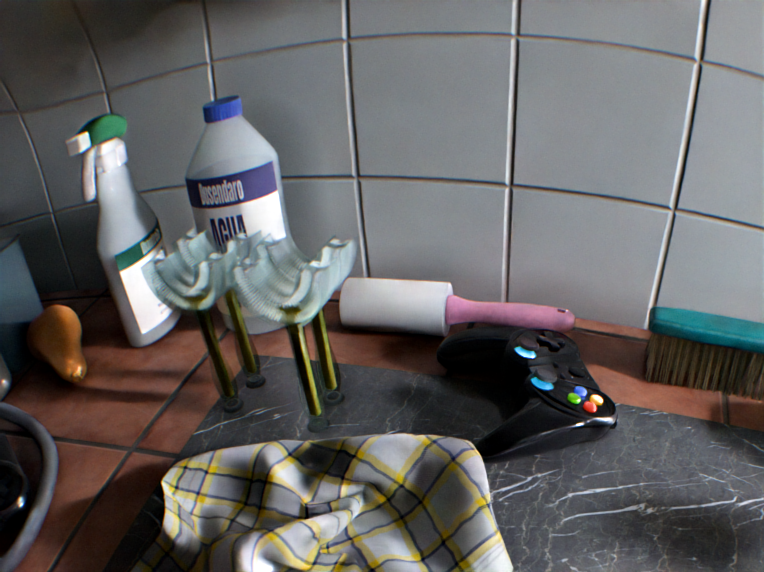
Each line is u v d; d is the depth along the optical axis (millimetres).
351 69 423
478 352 516
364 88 440
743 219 477
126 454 474
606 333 586
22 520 429
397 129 472
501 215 529
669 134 431
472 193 516
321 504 413
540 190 501
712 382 531
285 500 413
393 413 504
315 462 448
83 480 456
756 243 493
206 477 435
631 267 546
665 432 500
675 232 506
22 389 539
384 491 435
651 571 415
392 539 422
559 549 424
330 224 565
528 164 482
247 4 359
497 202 519
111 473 461
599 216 510
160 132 480
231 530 398
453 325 586
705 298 553
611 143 451
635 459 479
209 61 410
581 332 585
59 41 385
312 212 556
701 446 491
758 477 473
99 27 373
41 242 604
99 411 509
